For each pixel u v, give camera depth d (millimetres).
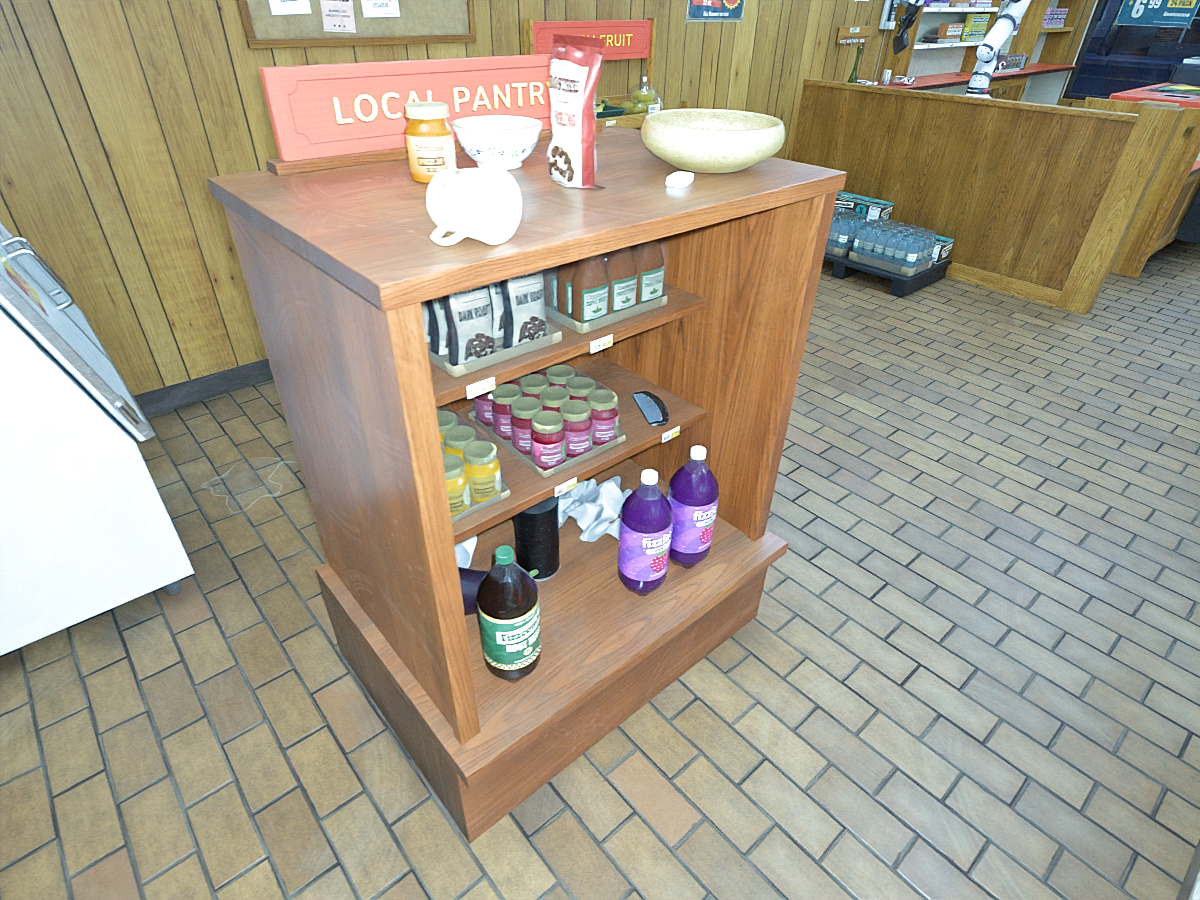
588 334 1309
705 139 1061
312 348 1003
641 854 1321
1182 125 3708
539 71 1312
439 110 1002
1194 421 2720
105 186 2229
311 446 1244
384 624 1327
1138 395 2892
